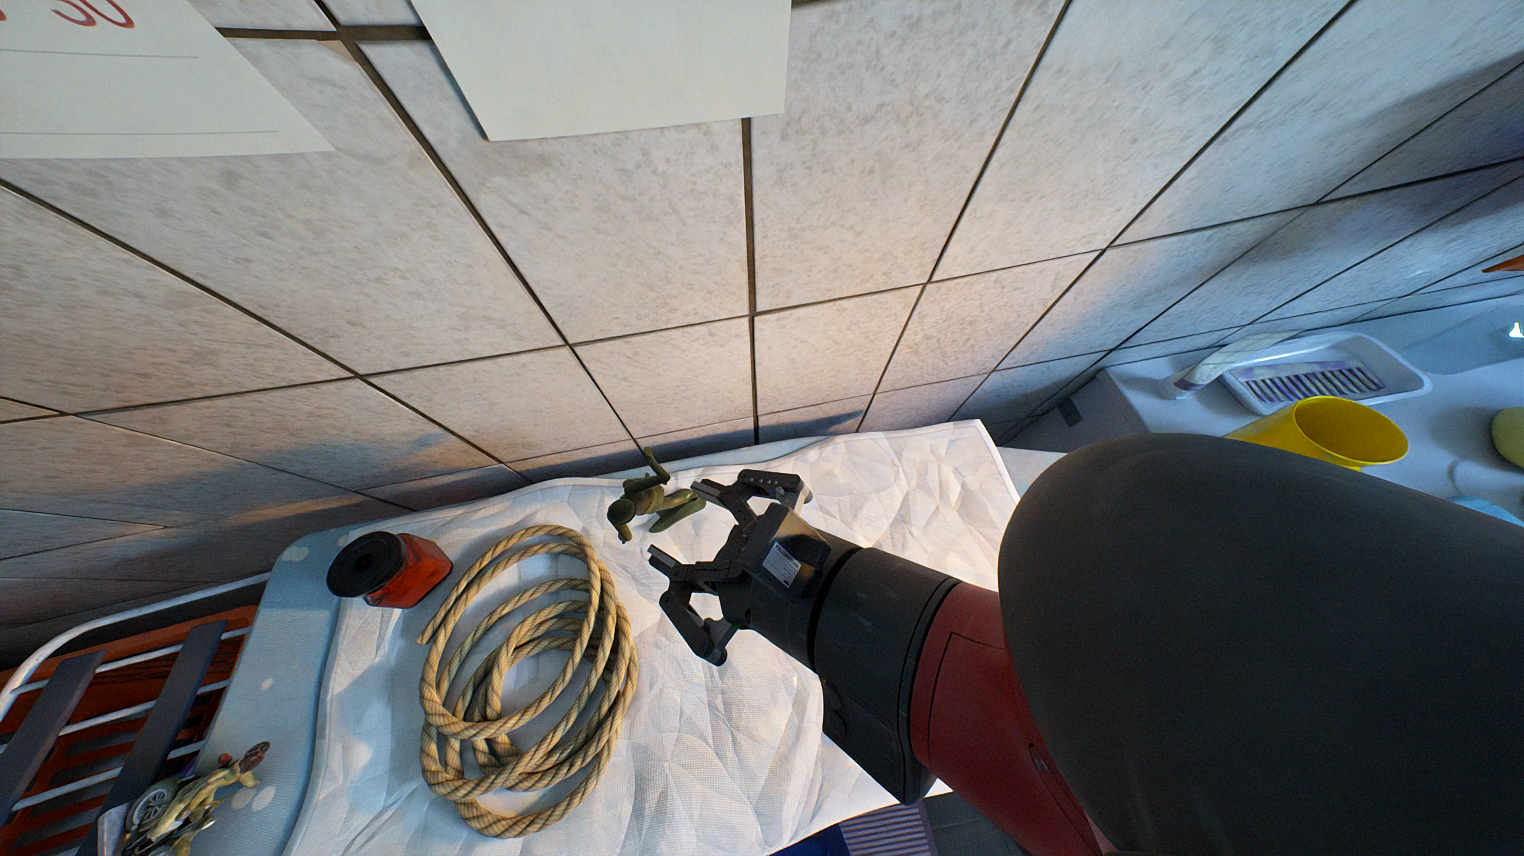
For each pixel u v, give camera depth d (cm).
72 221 24.4
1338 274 53.6
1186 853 6.5
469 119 22.1
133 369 32.6
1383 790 5.9
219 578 69.4
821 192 29.1
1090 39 24.9
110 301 28.1
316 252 26.8
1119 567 9.0
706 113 23.4
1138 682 7.7
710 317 37.8
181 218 24.5
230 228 25.2
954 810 107.3
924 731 19.5
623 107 22.5
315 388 36.9
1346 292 57.8
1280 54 28.5
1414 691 6.3
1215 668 7.2
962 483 51.5
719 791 39.5
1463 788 5.7
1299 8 26.6
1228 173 35.8
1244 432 54.2
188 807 38.8
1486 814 5.6
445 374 38.1
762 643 44.8
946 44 23.2
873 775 23.0
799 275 35.5
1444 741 6.0
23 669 48.4
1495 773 5.8
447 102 21.4
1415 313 66.1
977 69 24.6
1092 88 27.2
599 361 40.3
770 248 32.4
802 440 54.7
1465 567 7.4
